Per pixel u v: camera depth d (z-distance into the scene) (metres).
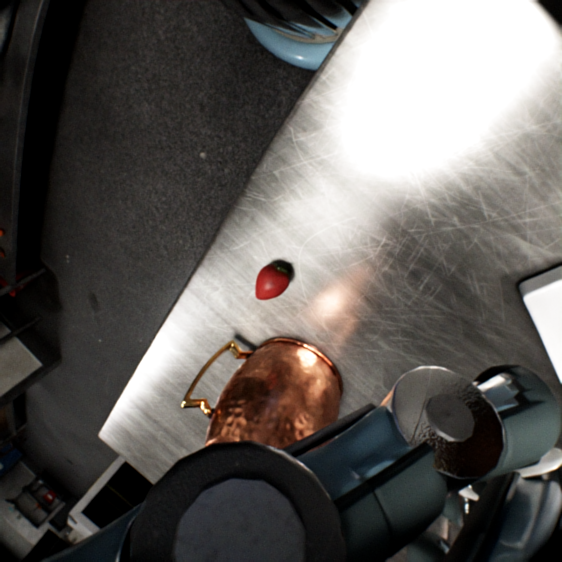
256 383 0.228
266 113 1.046
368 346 0.246
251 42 0.960
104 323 2.053
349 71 0.170
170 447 0.476
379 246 0.208
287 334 0.275
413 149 0.175
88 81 1.266
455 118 0.159
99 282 1.868
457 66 0.148
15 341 2.486
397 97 0.166
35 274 2.008
